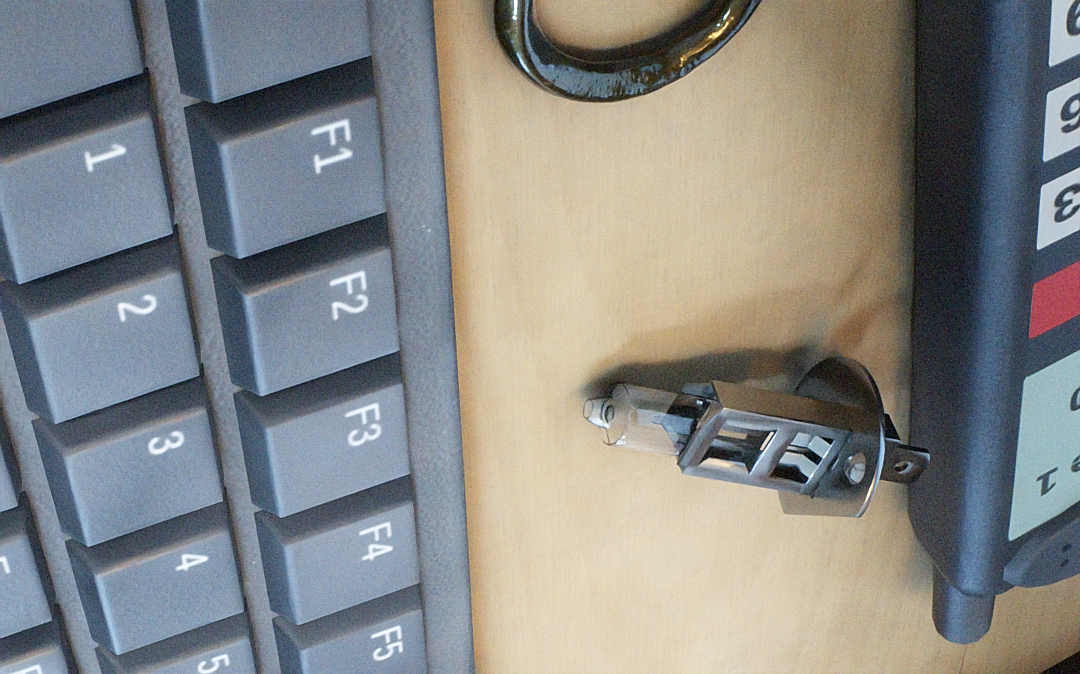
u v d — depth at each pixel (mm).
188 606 249
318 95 202
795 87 267
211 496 236
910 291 307
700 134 266
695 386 295
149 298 212
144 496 233
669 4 249
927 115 269
